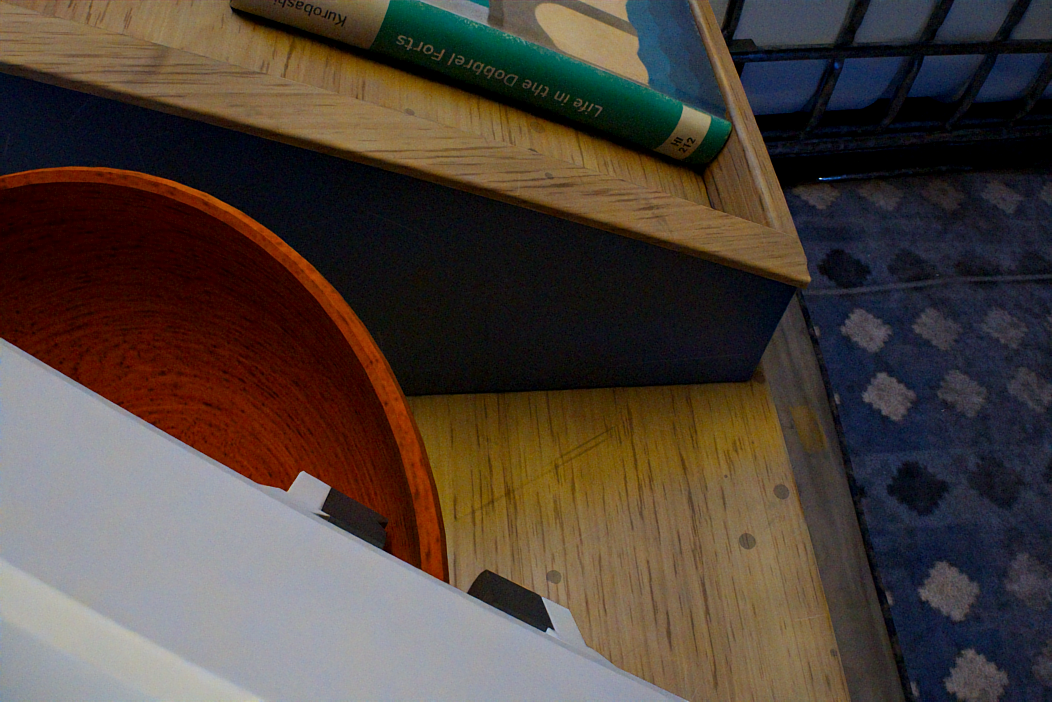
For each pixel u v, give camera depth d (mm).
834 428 1301
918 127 1541
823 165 1633
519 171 253
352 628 56
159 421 153
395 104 301
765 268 287
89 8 256
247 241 115
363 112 236
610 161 346
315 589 59
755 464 332
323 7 285
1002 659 1104
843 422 1306
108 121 211
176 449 70
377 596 64
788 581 306
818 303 1436
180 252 131
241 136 221
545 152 328
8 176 117
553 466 326
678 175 366
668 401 346
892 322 1425
